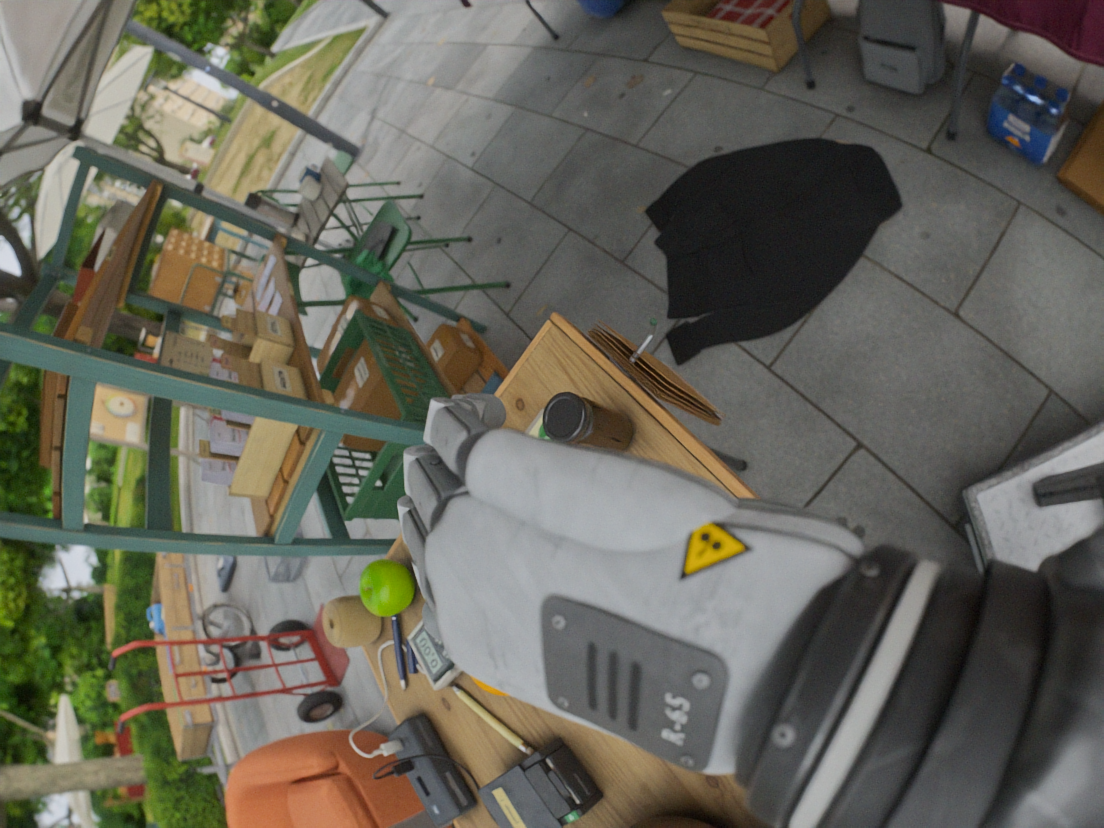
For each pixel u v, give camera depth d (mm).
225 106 40119
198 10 13131
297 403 546
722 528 78
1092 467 431
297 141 4567
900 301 925
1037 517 565
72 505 365
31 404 10350
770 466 1041
